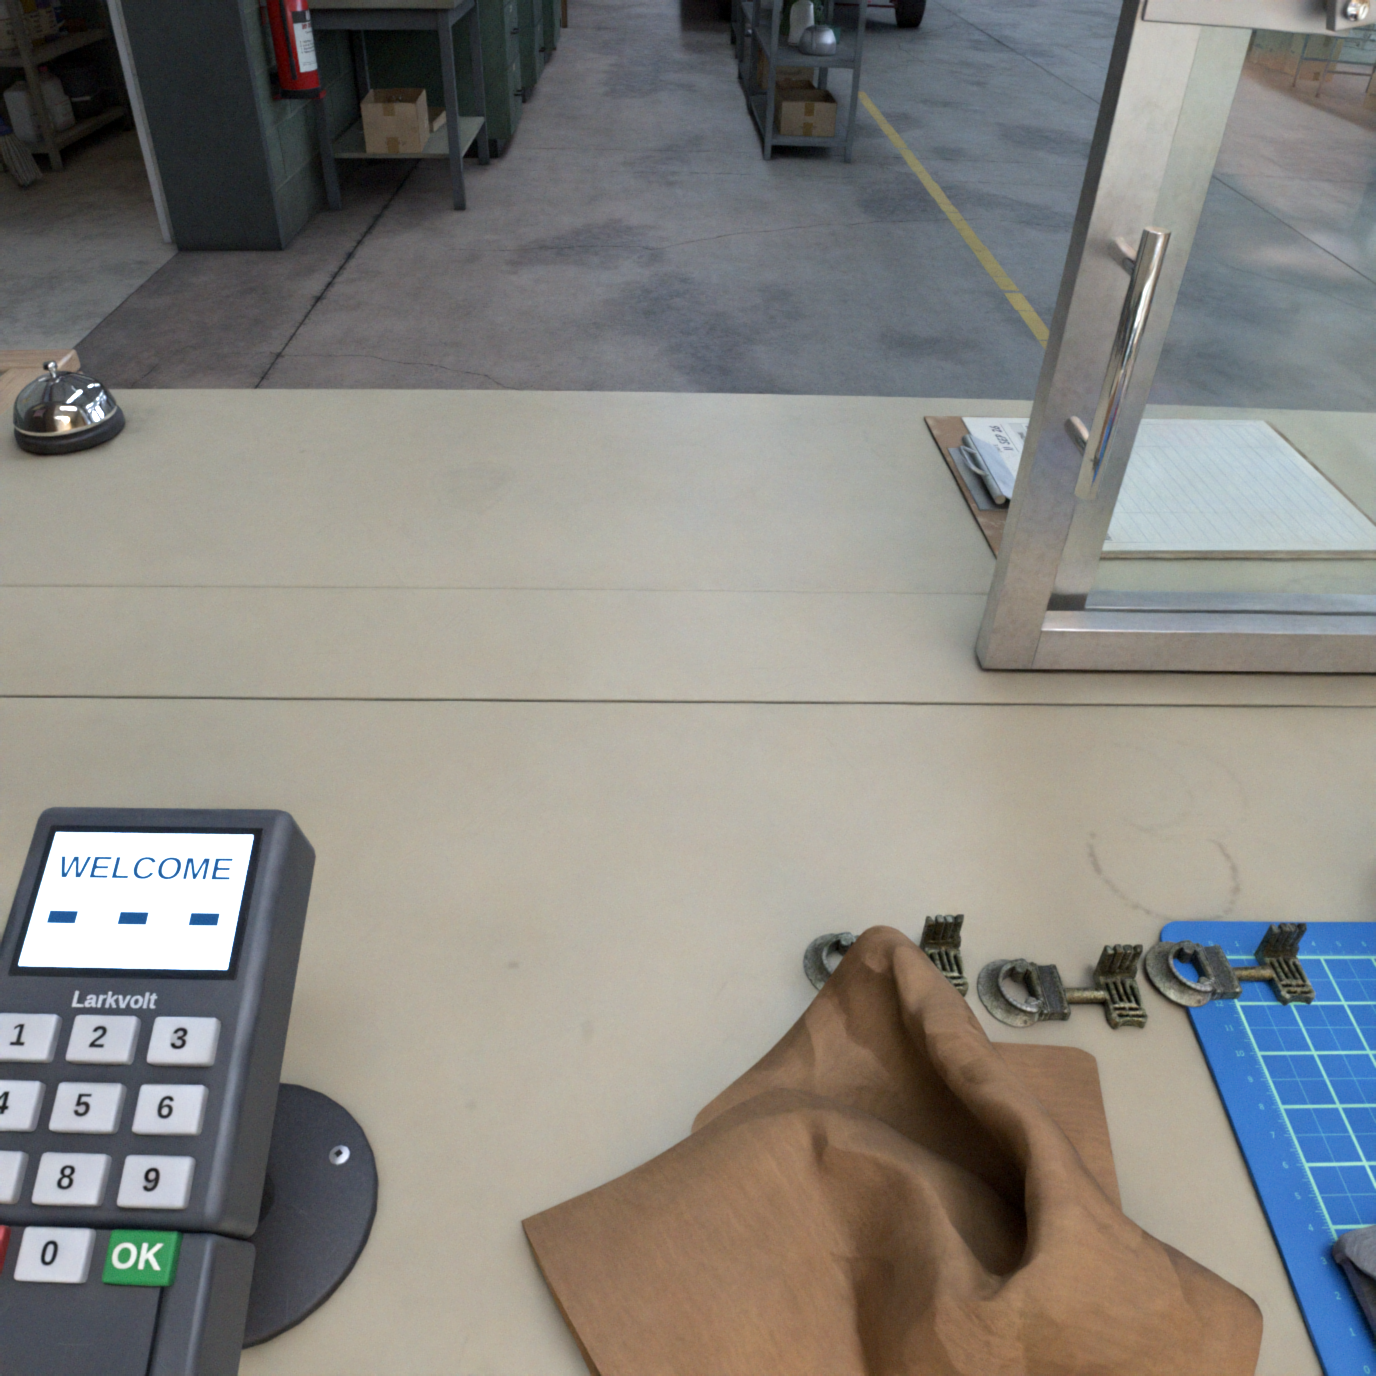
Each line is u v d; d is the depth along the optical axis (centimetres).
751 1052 45.4
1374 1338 36.4
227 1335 27.9
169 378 316.4
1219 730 62.4
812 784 58.1
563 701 63.1
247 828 33.2
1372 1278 37.2
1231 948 49.8
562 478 83.5
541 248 417.0
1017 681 65.5
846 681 65.0
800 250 423.5
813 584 73.0
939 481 84.8
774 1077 43.7
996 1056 37.5
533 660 65.8
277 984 32.3
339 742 59.6
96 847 32.7
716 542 76.8
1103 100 47.2
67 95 532.2
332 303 366.4
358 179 492.4
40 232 427.1
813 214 463.6
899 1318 33.6
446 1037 45.5
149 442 86.8
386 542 75.7
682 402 94.7
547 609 69.9
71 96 532.7
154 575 71.9
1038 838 55.4
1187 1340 31.8
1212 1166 41.8
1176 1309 31.8
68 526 76.5
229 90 373.8
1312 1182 40.9
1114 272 50.6
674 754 59.6
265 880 32.5
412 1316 36.8
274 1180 39.7
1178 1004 47.7
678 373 326.3
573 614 69.6
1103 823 56.3
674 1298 35.9
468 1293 37.5
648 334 350.1
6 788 56.0
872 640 68.3
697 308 369.8
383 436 88.3
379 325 351.3
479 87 494.1
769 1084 43.5
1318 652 65.4
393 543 75.6
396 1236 39.0
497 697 63.0
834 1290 36.8
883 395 318.3
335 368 323.7
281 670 64.4
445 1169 41.0
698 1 1040.4
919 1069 42.2
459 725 61.0
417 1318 36.8
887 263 414.4
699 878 52.8
